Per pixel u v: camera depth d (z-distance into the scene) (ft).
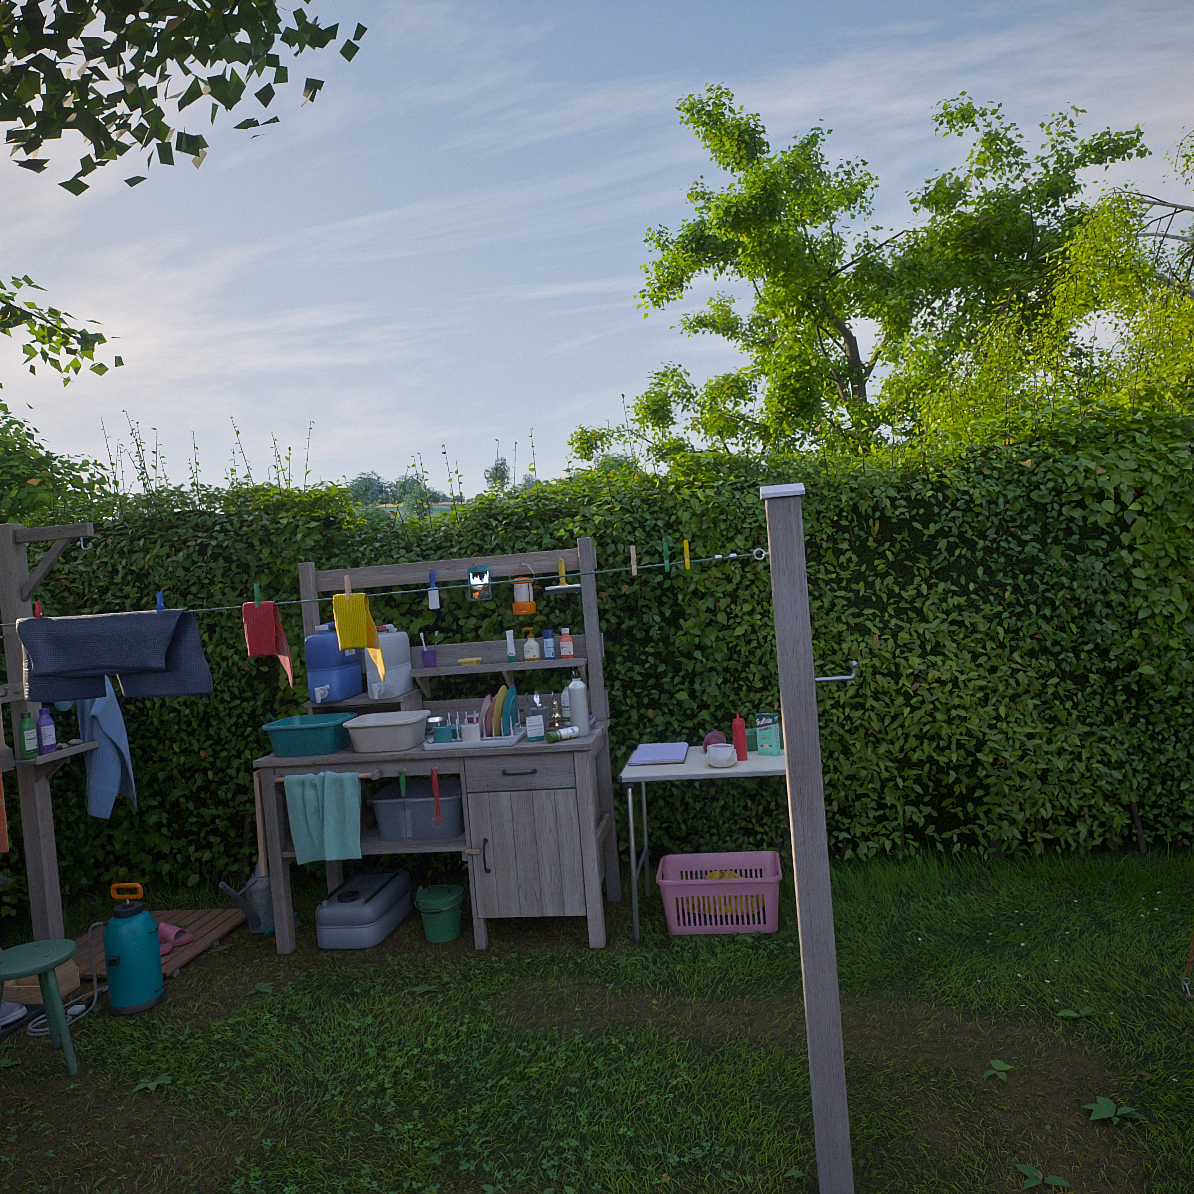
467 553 15.492
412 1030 10.476
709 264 50.898
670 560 15.151
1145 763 14.051
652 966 11.573
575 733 12.760
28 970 9.956
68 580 16.423
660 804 15.235
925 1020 9.878
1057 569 13.887
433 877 16.093
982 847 14.291
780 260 52.415
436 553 16.166
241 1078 9.856
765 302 52.174
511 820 12.630
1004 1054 9.103
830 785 14.825
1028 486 14.123
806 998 7.216
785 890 13.730
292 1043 10.474
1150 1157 7.446
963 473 14.784
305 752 13.139
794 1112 8.442
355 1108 9.005
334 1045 10.288
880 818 14.930
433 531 16.041
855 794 14.764
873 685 14.070
